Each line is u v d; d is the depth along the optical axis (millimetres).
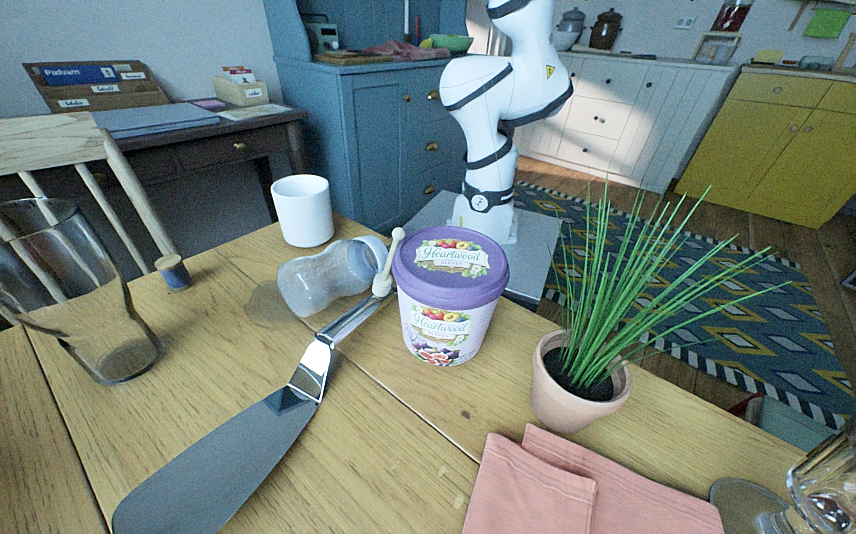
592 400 260
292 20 1228
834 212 2147
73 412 289
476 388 326
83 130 574
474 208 748
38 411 288
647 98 2376
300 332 371
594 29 2635
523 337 381
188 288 419
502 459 257
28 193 769
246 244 502
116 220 649
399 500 247
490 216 752
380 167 1592
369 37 1694
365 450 274
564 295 1562
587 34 2847
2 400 295
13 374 315
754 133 2207
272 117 1090
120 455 263
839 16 1952
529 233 852
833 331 1474
